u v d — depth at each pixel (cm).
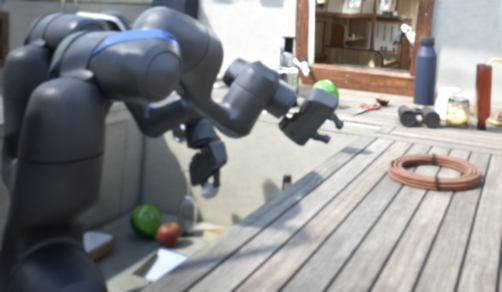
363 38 681.0
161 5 247.7
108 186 167.4
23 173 68.4
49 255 70.8
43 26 115.4
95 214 162.9
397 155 125.7
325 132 162.3
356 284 65.8
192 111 143.1
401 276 68.6
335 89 177.5
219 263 69.0
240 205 170.0
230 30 248.1
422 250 76.5
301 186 99.8
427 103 194.8
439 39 218.2
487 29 212.5
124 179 174.1
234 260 69.9
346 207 90.9
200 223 172.0
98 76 75.8
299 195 95.1
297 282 65.4
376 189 101.0
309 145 163.7
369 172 111.2
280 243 75.7
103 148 75.0
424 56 195.2
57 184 68.7
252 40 244.3
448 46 217.0
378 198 96.3
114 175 169.6
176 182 177.6
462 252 76.7
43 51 111.2
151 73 75.2
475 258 75.1
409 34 608.5
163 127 142.5
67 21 113.4
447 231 83.8
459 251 77.0
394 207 92.4
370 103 192.1
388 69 247.1
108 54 76.2
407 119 157.3
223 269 67.3
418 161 118.7
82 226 77.2
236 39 246.9
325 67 226.7
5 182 110.8
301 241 76.7
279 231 79.6
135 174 178.9
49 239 73.6
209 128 149.7
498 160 127.3
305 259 71.4
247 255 71.5
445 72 216.9
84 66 76.5
